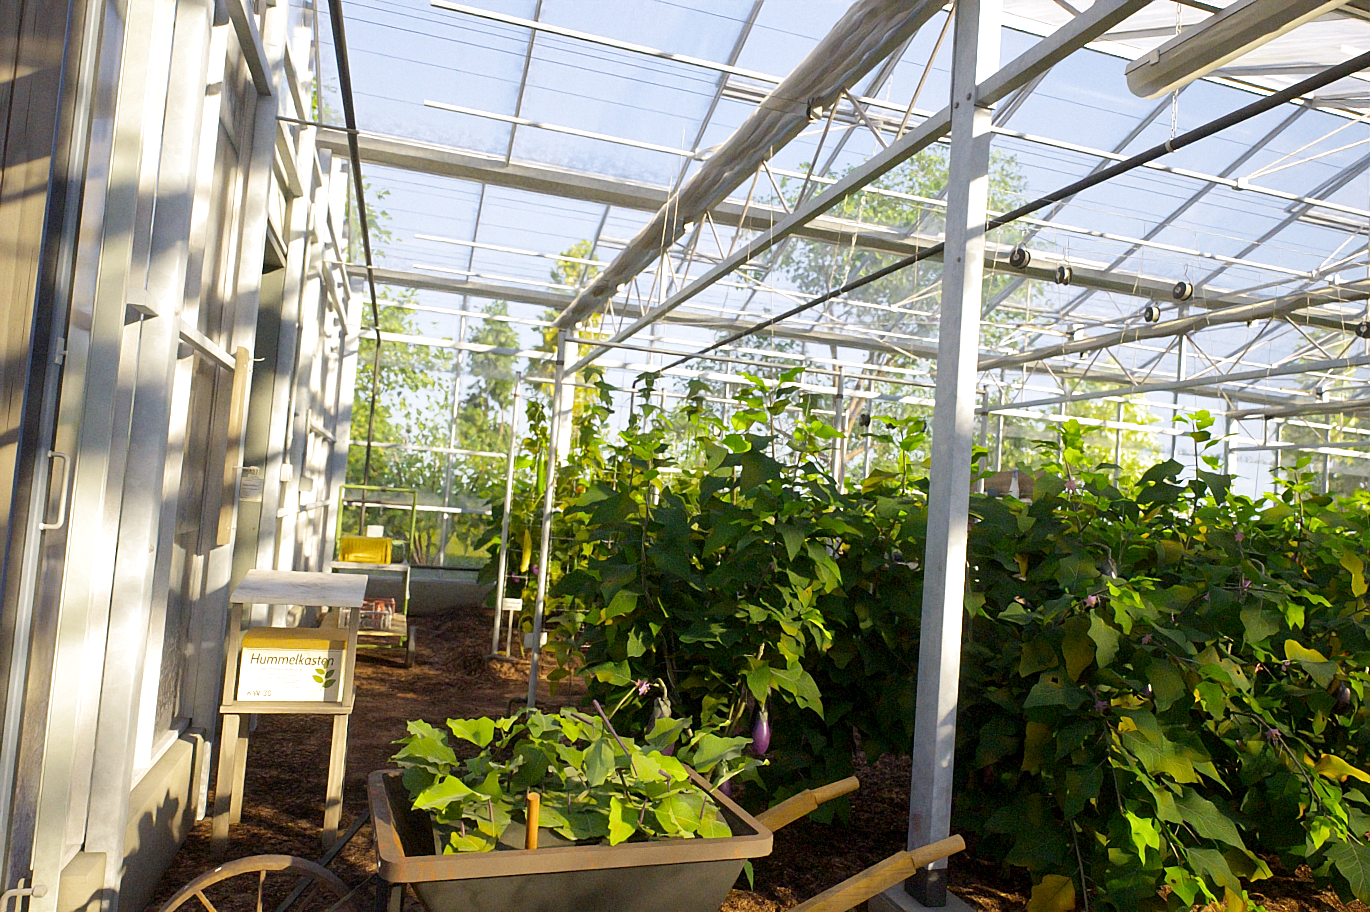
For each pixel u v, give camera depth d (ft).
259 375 13.399
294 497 16.157
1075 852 7.779
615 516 8.439
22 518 5.664
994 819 7.859
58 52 8.998
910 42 15.061
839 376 16.037
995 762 8.764
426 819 6.776
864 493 10.531
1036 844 7.625
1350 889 7.788
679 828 5.693
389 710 15.192
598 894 5.698
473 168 17.191
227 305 10.100
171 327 6.722
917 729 8.208
